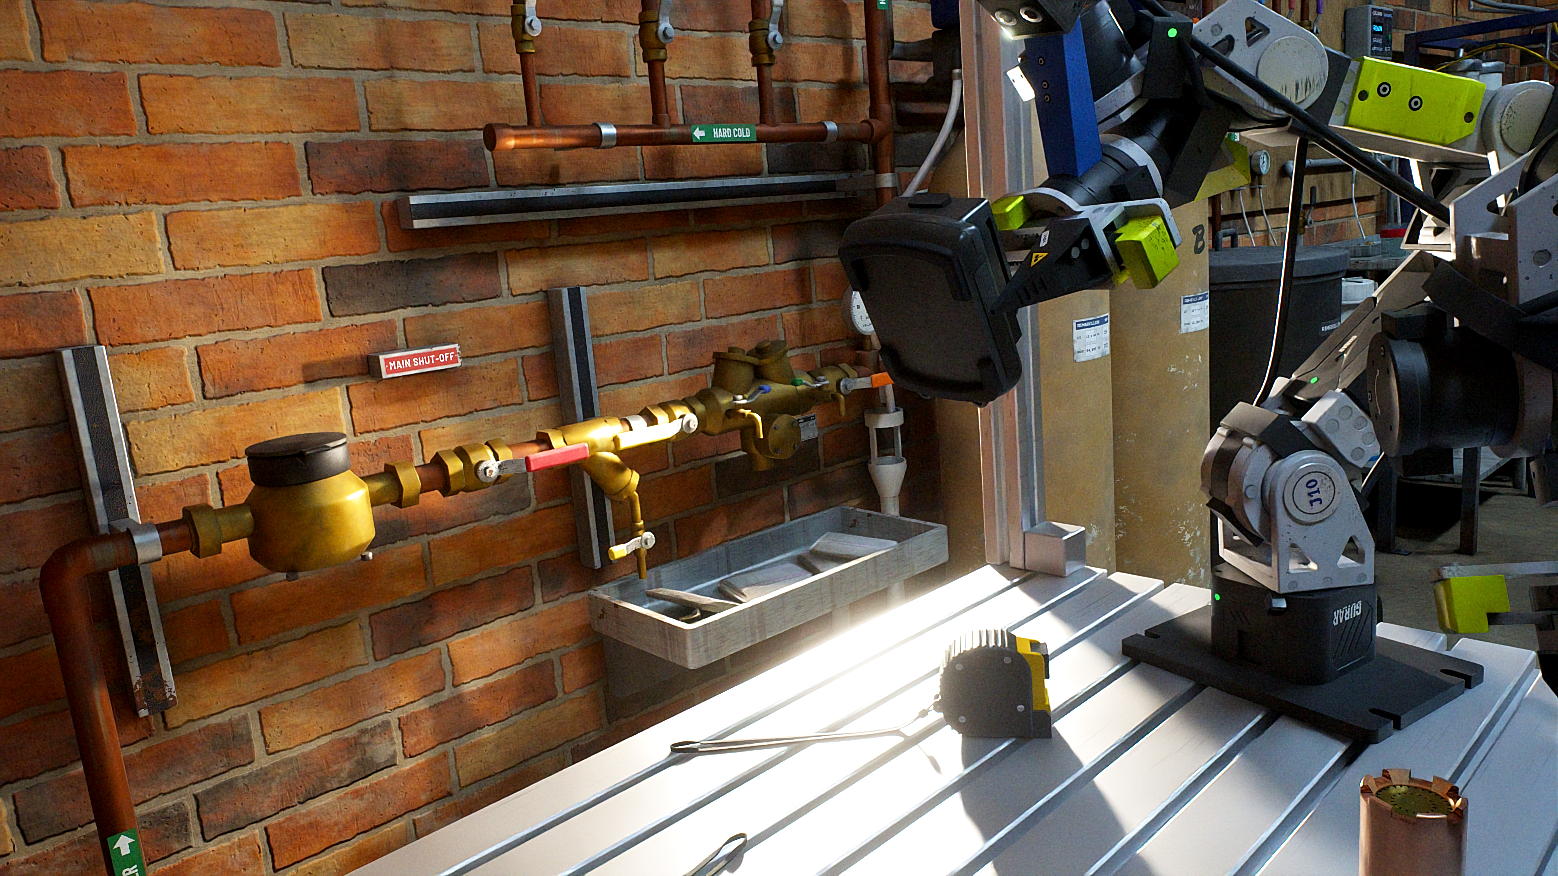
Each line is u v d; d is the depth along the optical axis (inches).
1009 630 32.46
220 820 52.10
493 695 61.52
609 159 63.63
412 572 57.59
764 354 64.77
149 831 50.02
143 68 47.20
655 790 24.60
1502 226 19.26
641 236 65.63
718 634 56.47
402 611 57.40
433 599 58.54
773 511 75.07
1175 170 24.27
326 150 52.72
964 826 22.15
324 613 54.61
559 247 61.88
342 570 55.04
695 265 68.60
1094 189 23.51
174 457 49.37
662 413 59.60
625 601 63.72
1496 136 24.31
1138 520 81.42
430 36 55.72
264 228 51.11
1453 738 23.93
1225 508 26.72
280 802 53.95
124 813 43.39
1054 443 70.36
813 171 74.83
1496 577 17.51
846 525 75.38
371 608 56.24
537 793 24.91
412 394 56.74
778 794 23.99
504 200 57.56
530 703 63.21
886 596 84.02
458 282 57.92
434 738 59.29
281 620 53.21
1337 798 22.02
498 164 58.89
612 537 64.17
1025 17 22.22
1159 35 23.08
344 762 55.99
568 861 22.10
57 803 47.42
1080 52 22.81
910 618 33.58
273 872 54.02
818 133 66.05
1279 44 23.48
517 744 62.86
